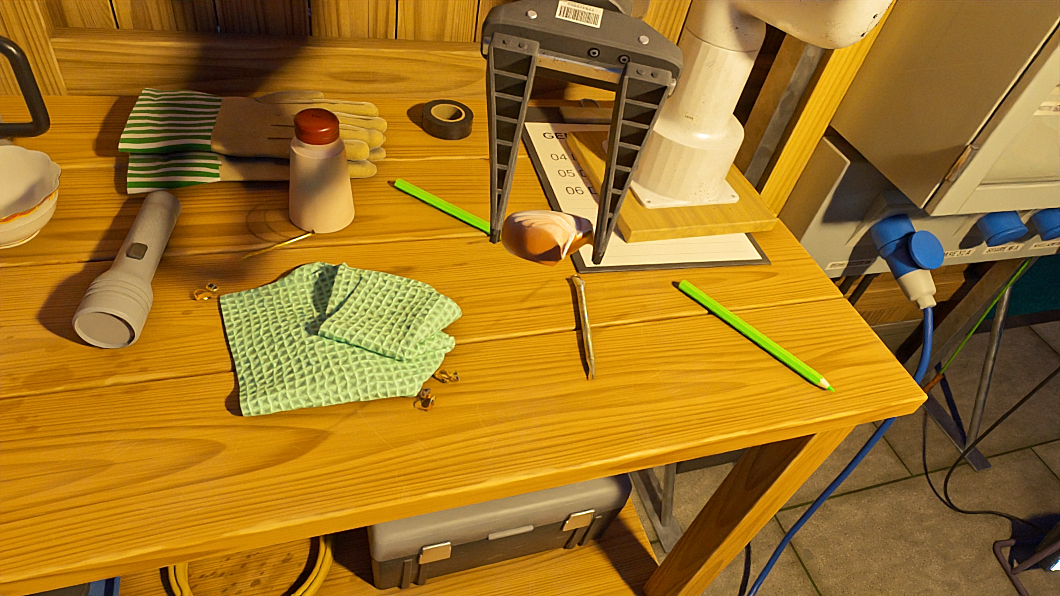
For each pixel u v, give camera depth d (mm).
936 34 829
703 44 641
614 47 390
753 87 1062
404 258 628
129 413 465
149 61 758
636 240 701
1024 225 1270
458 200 706
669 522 1455
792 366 613
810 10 556
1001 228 1154
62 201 598
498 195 346
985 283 1682
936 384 1965
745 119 1152
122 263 514
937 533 1590
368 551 1037
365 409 503
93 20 739
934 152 847
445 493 467
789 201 1106
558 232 338
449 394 527
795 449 697
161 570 962
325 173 589
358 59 831
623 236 705
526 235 343
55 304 518
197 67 779
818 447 695
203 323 531
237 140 662
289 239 617
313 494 448
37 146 645
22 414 449
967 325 1758
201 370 501
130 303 486
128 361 494
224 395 489
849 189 1026
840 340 660
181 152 651
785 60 952
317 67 823
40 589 396
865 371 635
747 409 573
